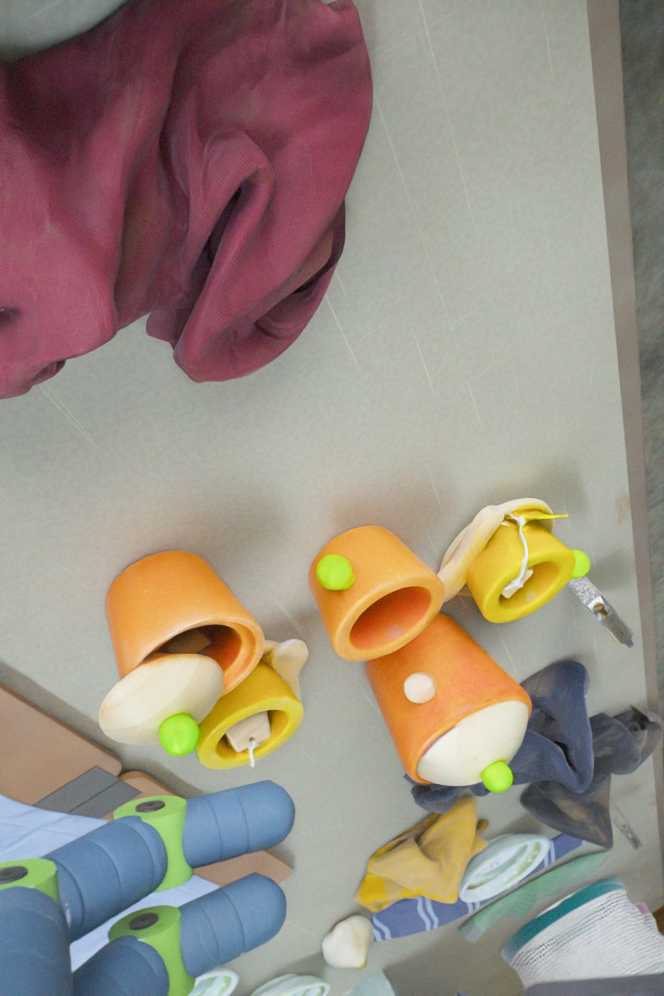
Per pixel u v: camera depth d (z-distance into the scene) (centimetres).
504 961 130.0
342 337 34.6
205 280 28.6
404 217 32.0
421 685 46.7
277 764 56.5
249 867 63.2
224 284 27.2
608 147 34.1
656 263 180.5
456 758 46.8
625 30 139.6
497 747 47.0
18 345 24.2
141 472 34.7
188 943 18.3
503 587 45.8
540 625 59.6
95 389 31.2
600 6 29.8
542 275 37.1
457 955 114.2
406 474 42.2
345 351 35.2
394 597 44.5
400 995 115.3
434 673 48.1
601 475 50.0
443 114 29.9
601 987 8.6
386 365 36.7
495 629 57.1
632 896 139.6
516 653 60.9
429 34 27.7
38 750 42.6
